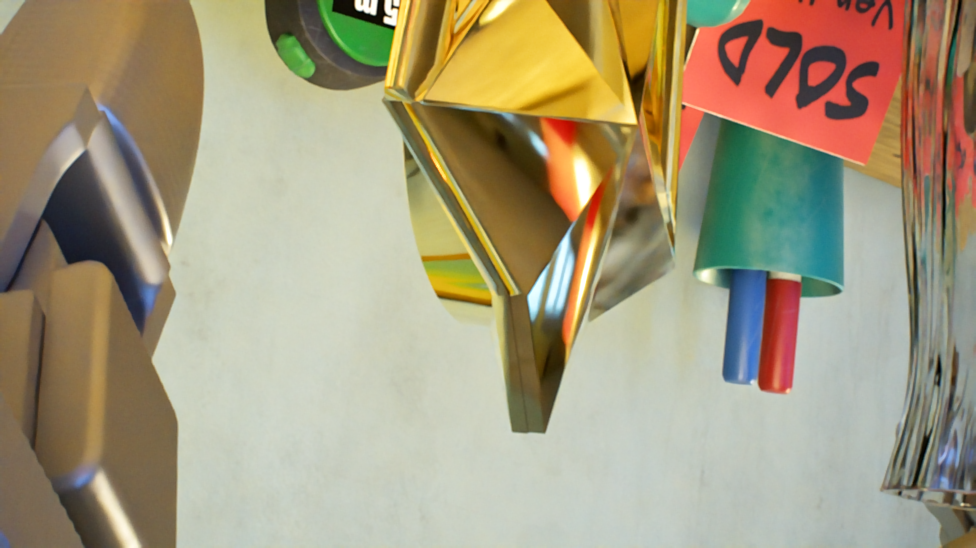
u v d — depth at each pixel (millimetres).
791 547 1057
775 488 1049
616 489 963
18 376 153
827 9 749
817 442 1075
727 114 741
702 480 1008
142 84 185
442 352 887
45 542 98
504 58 233
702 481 1008
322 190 842
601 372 958
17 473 98
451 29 225
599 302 270
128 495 154
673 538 991
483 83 228
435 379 883
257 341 816
